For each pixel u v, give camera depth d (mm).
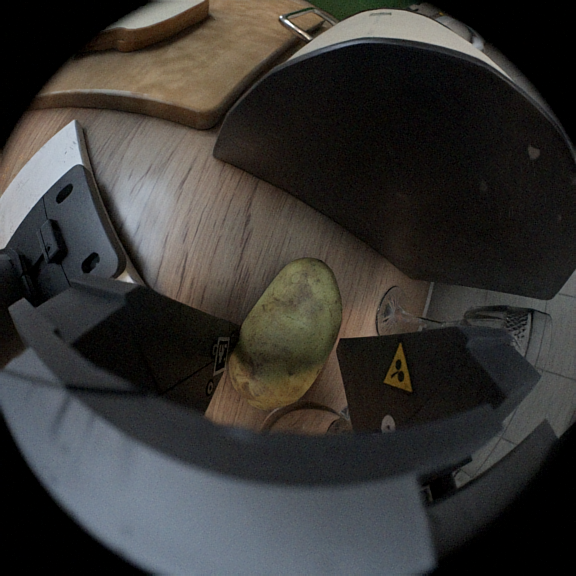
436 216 80
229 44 57
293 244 134
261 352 92
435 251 118
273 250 128
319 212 140
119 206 77
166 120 76
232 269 117
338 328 108
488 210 51
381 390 53
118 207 77
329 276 105
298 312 98
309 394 165
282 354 92
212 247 109
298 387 95
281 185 116
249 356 93
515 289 87
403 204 86
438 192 63
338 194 105
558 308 62
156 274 96
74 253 52
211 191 103
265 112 55
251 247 121
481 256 86
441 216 78
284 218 128
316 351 98
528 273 60
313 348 96
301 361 94
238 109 55
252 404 99
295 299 99
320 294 99
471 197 52
